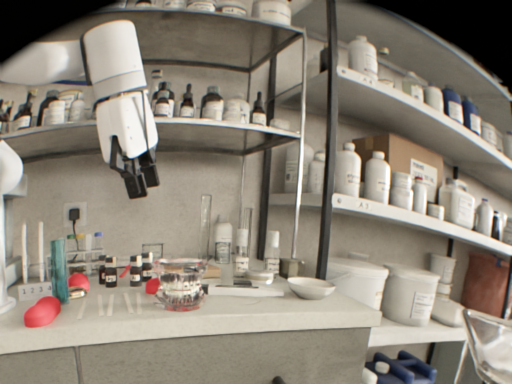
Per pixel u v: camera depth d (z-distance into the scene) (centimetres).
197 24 55.2
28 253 99.6
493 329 62.6
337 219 132.2
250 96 99.4
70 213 96.9
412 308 114.8
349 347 64.0
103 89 33.1
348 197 82.7
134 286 67.3
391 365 137.9
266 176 112.1
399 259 150.3
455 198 99.6
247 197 117.5
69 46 26.1
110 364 50.4
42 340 44.3
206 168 108.2
